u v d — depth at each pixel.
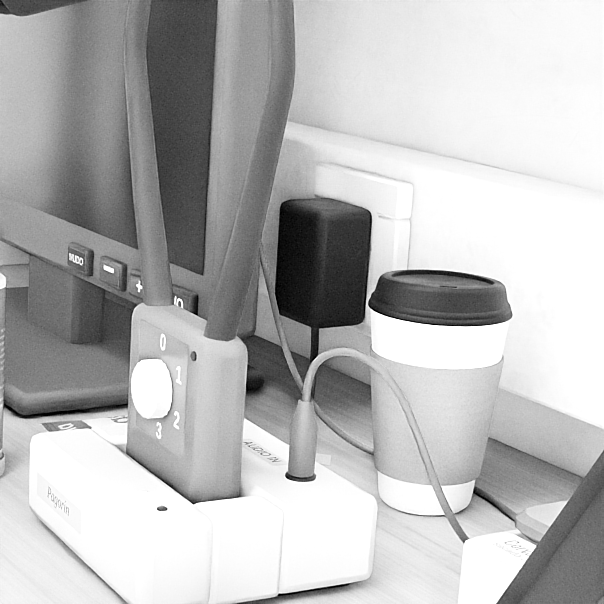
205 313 0.771
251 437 0.696
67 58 0.884
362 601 0.625
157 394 0.629
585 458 0.790
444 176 0.806
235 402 0.616
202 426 0.614
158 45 0.795
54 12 0.896
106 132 0.848
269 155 0.574
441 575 0.656
